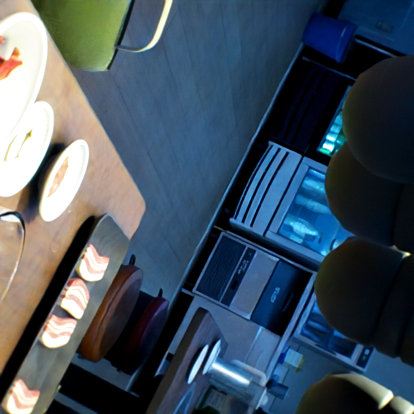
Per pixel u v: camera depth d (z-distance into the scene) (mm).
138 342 3498
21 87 733
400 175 119
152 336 3638
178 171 4885
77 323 1311
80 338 1321
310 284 6568
